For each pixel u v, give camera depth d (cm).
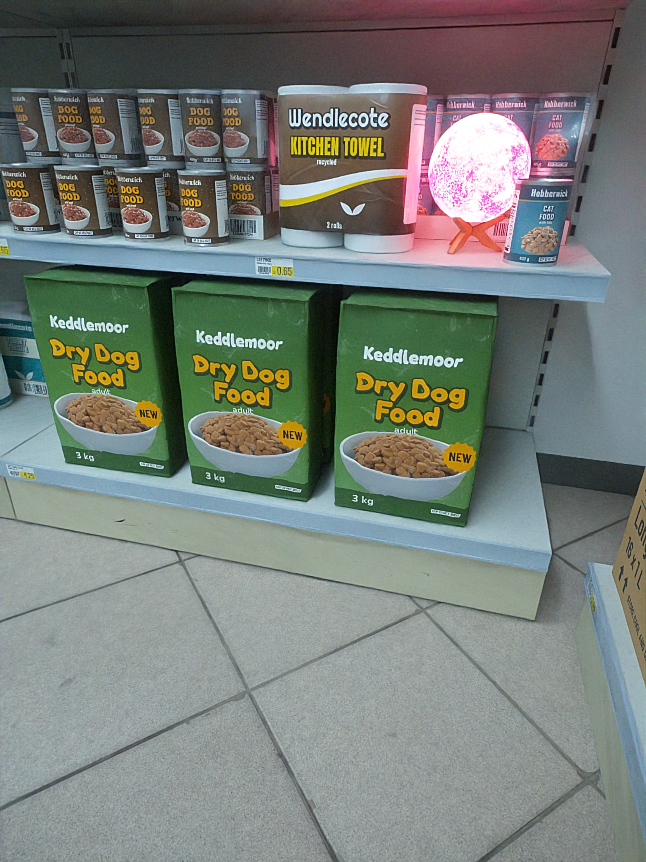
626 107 101.6
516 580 93.3
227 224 91.7
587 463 131.6
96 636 92.6
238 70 109.6
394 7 91.1
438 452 88.2
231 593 101.7
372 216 84.7
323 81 106.6
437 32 98.9
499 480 107.4
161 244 91.9
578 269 77.8
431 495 92.1
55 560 109.1
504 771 73.8
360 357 84.7
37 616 96.4
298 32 109.4
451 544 92.6
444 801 70.3
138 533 111.7
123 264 93.3
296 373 88.6
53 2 93.4
